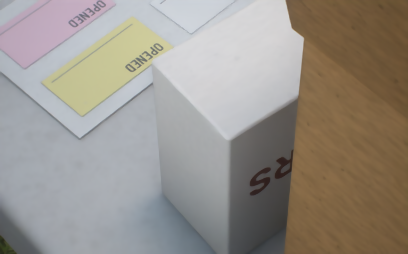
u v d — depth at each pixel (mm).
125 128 408
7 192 391
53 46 432
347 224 270
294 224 295
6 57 429
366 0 189
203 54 330
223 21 338
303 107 254
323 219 279
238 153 319
